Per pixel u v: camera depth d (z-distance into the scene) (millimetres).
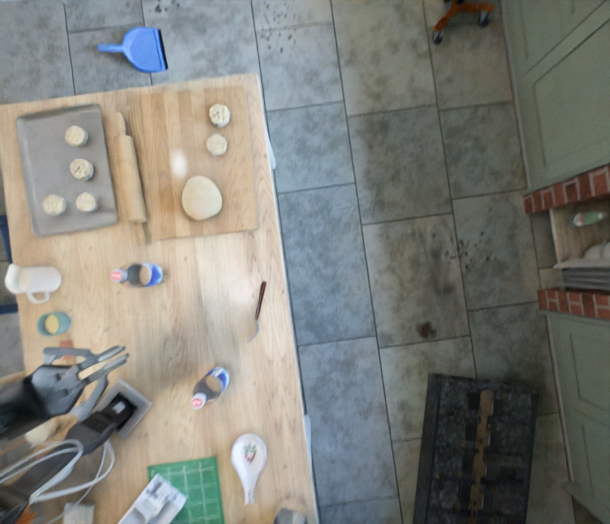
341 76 1848
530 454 1651
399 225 1828
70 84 1824
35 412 465
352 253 1822
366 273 1820
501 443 1671
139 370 1034
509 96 1851
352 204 1828
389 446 1801
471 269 1828
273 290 1044
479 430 1672
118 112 1017
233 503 1028
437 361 1814
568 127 1455
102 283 1038
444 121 1844
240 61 1838
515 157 1844
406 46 1851
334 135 1835
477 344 1818
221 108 1009
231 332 1040
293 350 1041
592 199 1524
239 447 1022
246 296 1043
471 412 1672
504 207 1837
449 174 1838
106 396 1016
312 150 1832
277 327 1042
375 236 1825
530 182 1824
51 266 1032
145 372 1034
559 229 1654
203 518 1023
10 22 1828
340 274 1819
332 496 1791
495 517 1662
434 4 1859
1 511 587
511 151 1844
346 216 1826
